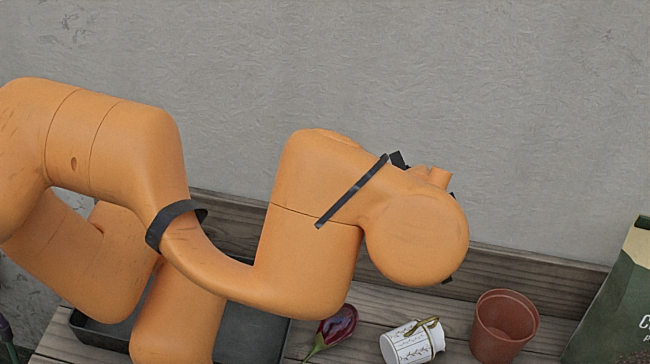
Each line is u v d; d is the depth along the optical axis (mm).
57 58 1077
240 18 981
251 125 1103
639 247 959
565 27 906
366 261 1226
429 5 922
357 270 1245
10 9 1028
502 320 1195
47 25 1038
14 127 518
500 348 1103
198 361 762
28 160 518
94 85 1101
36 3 1014
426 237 480
